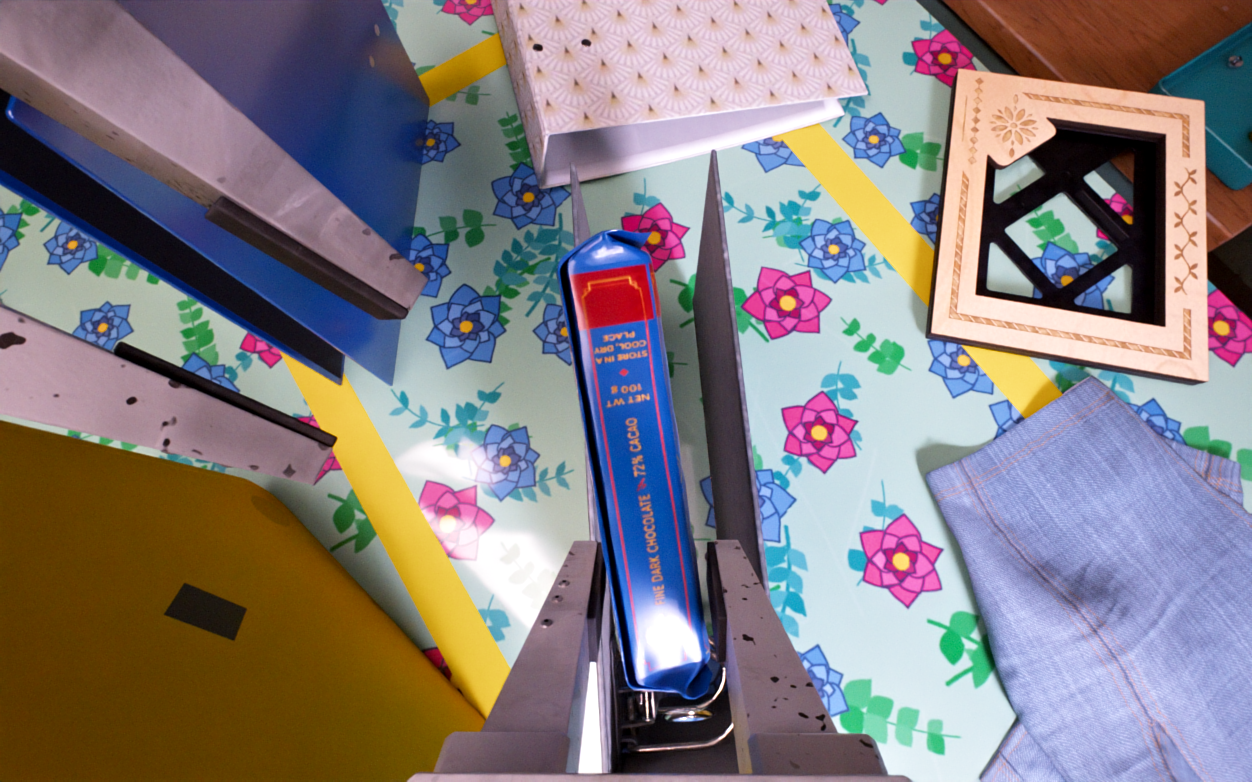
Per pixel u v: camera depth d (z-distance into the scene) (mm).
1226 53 606
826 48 561
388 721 346
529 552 482
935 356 511
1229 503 461
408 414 517
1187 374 477
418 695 401
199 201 102
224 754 237
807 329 522
